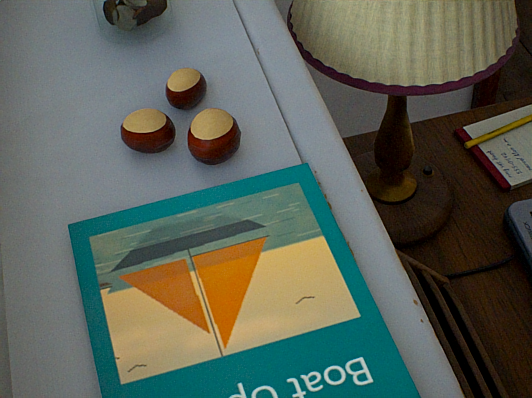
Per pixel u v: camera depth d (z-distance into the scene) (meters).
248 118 0.538
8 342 0.432
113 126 0.541
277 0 1.326
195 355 0.410
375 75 0.659
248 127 0.532
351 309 0.423
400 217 0.861
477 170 0.932
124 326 0.424
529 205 0.855
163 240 0.461
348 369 0.400
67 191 0.504
